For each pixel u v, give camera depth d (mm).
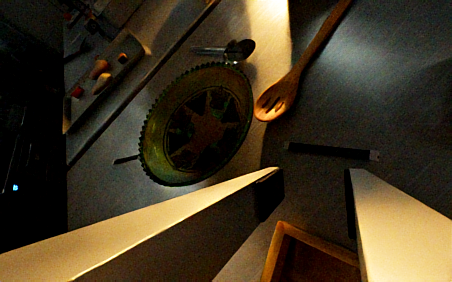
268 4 436
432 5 256
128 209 389
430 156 196
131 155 462
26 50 4666
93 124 648
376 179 62
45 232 1615
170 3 755
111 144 532
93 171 521
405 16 268
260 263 233
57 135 2601
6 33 4338
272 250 187
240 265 243
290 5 397
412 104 222
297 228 186
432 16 250
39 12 5085
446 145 193
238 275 240
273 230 241
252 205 70
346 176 72
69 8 5088
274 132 296
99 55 895
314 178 242
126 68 666
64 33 1895
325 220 218
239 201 62
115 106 620
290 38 360
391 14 279
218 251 51
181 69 510
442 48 230
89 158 563
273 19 406
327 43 314
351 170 79
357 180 62
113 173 469
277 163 273
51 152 2310
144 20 829
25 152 2045
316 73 301
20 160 1931
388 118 228
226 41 459
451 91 209
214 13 545
